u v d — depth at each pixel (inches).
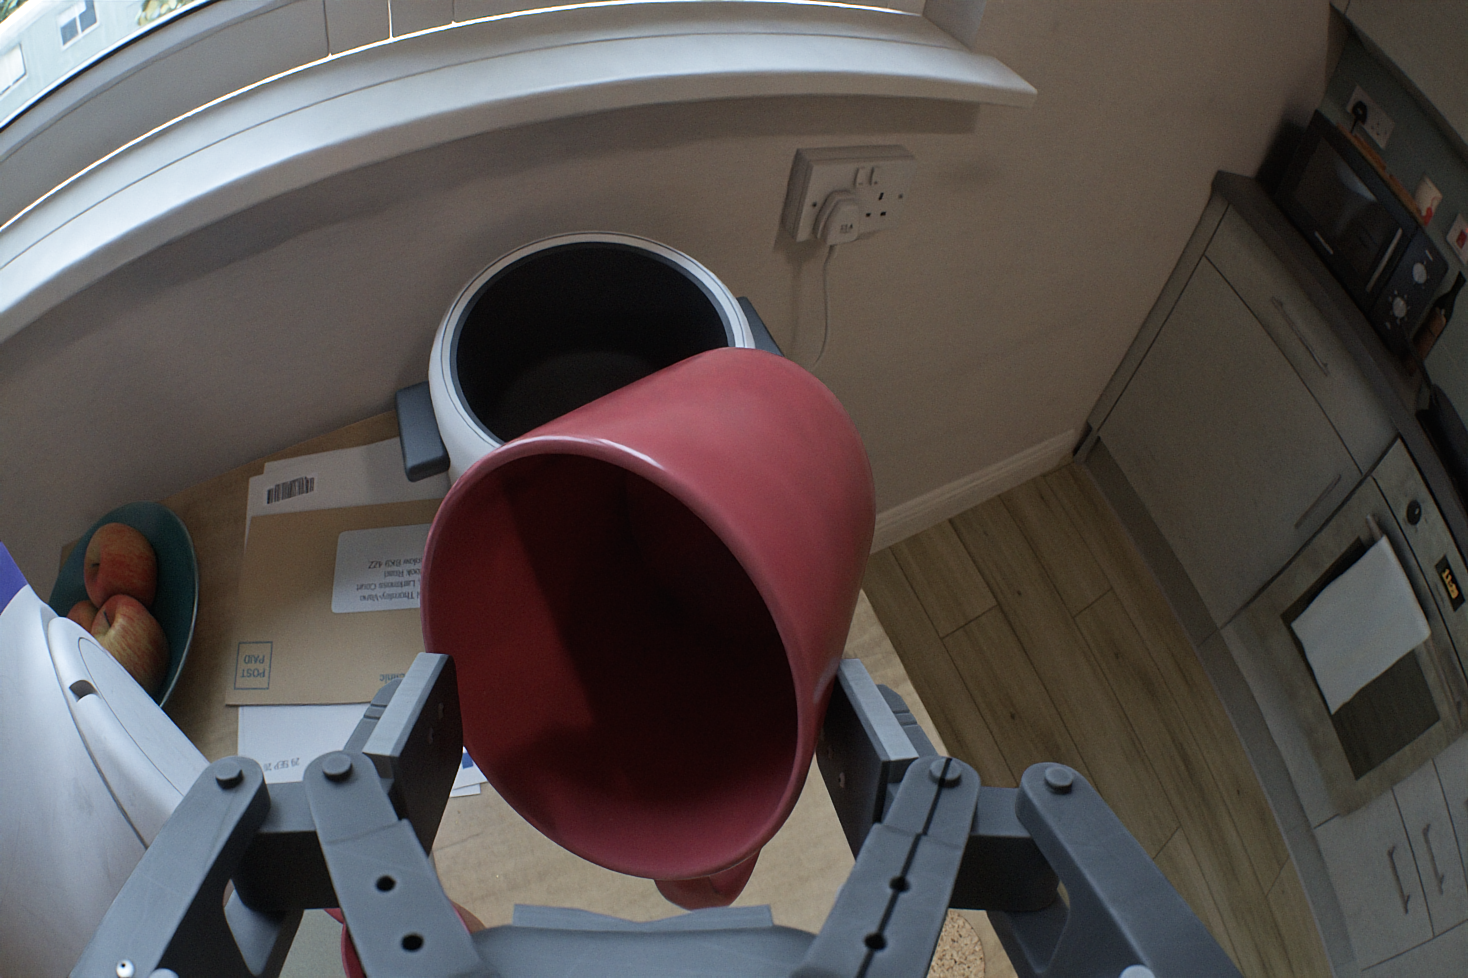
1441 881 23.68
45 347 13.14
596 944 2.50
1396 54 24.52
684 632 8.10
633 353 22.38
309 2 14.95
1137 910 2.44
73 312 13.38
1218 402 49.04
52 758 4.71
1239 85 33.80
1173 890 2.50
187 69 13.65
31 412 13.90
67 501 17.18
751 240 27.79
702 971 2.41
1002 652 55.66
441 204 19.89
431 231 20.41
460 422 15.12
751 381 6.02
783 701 6.41
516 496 5.65
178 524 17.18
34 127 10.25
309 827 2.99
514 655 5.96
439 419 15.55
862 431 44.04
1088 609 59.51
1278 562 45.21
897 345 38.66
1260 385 44.16
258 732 16.02
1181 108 33.28
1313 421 39.40
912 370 41.48
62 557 16.69
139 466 18.91
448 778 4.59
